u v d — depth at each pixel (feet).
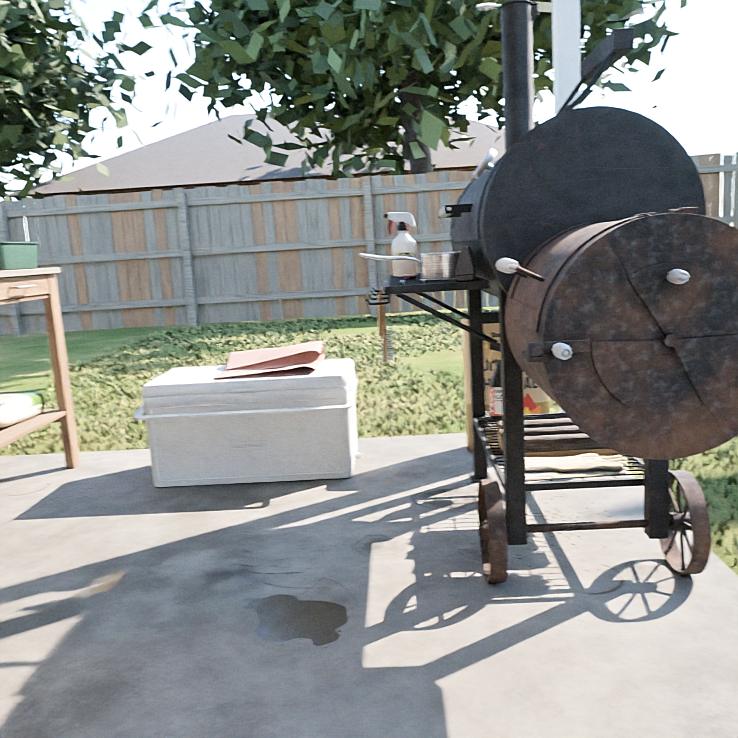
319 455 9.248
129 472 10.177
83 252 31.458
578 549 6.793
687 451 4.192
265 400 9.135
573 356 4.118
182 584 6.563
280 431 9.204
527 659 5.065
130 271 31.528
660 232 3.987
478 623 5.583
